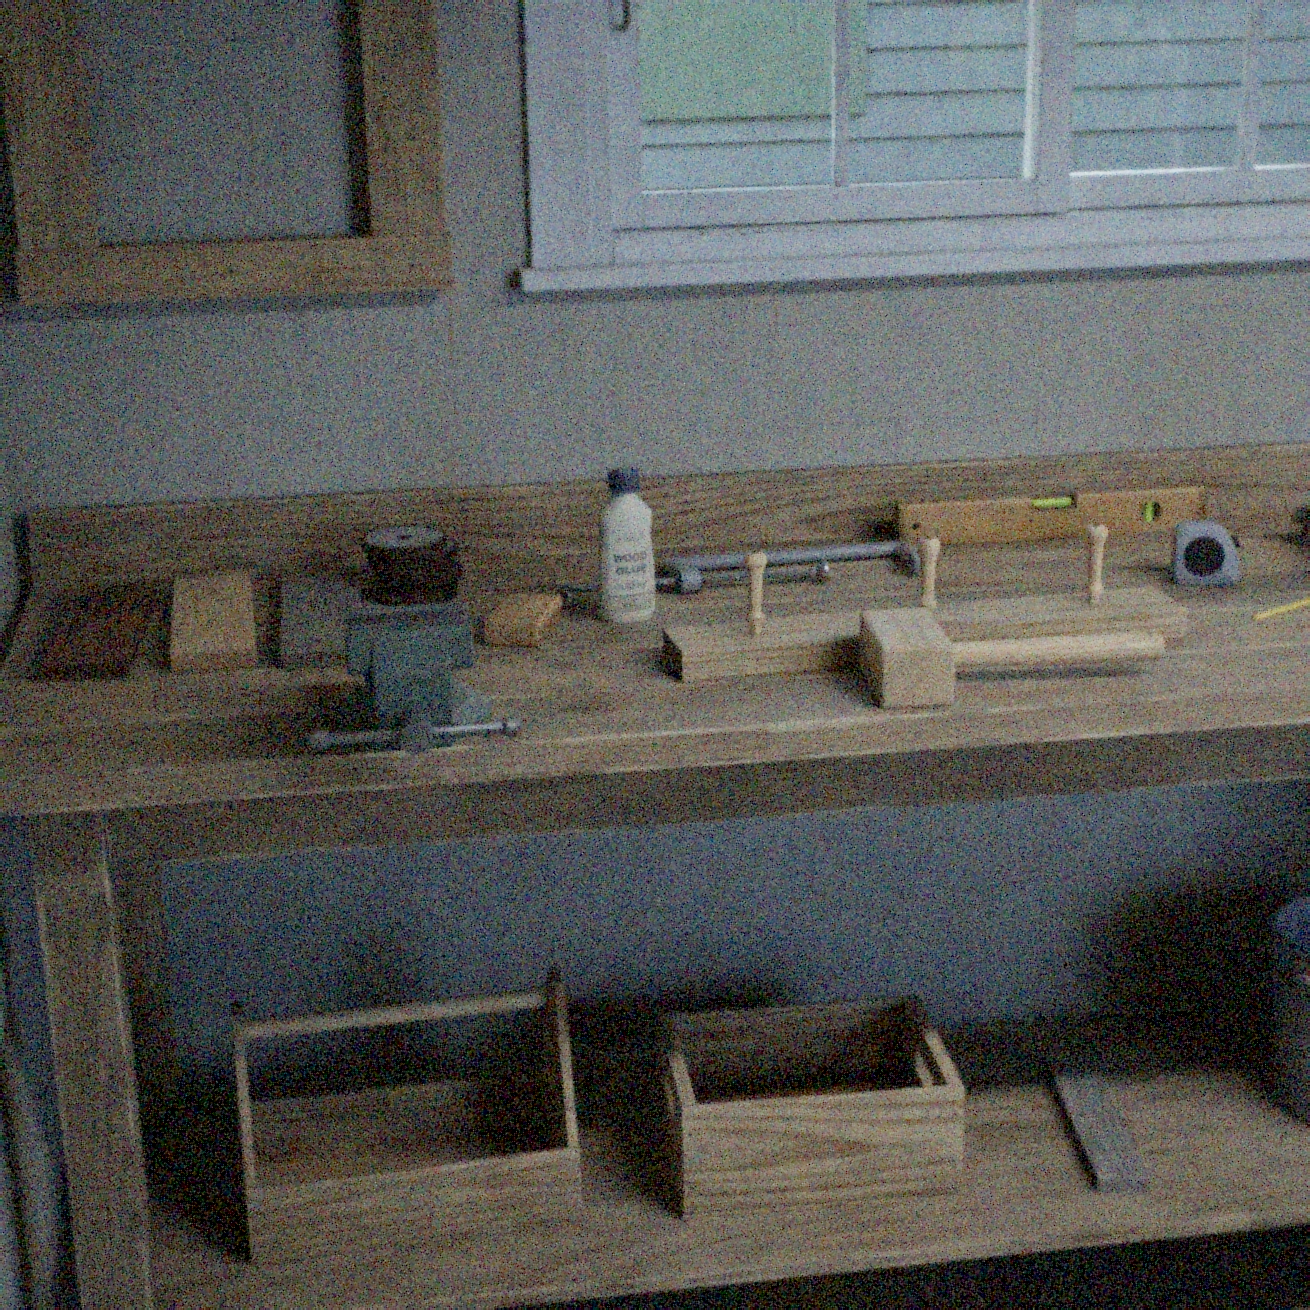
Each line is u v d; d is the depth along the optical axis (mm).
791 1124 2600
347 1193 2550
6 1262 2316
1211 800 3069
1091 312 2834
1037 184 2827
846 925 3041
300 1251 2559
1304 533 2755
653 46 5821
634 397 2777
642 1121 2843
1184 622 2433
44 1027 2710
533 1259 2554
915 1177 2641
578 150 2665
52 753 2155
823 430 2827
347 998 2961
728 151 5958
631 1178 2715
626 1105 2882
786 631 2375
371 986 2961
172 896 2881
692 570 2616
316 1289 2506
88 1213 2307
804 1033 2827
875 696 2255
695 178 5958
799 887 3013
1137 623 2421
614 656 2408
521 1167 2585
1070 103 2801
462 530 2770
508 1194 2592
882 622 2289
